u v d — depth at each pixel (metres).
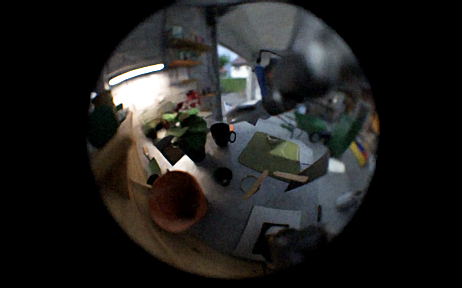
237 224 0.138
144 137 0.472
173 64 0.590
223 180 0.255
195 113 0.236
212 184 0.242
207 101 1.506
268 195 0.201
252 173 0.272
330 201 0.407
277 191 0.206
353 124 0.454
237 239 0.100
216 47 1.011
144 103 0.538
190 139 0.206
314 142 1.498
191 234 0.097
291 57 0.051
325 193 0.552
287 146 0.364
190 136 0.219
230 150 0.369
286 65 0.065
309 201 0.143
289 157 0.309
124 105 0.327
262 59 2.913
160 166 0.280
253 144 0.391
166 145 0.494
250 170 0.283
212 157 0.338
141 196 0.090
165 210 0.100
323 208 0.395
